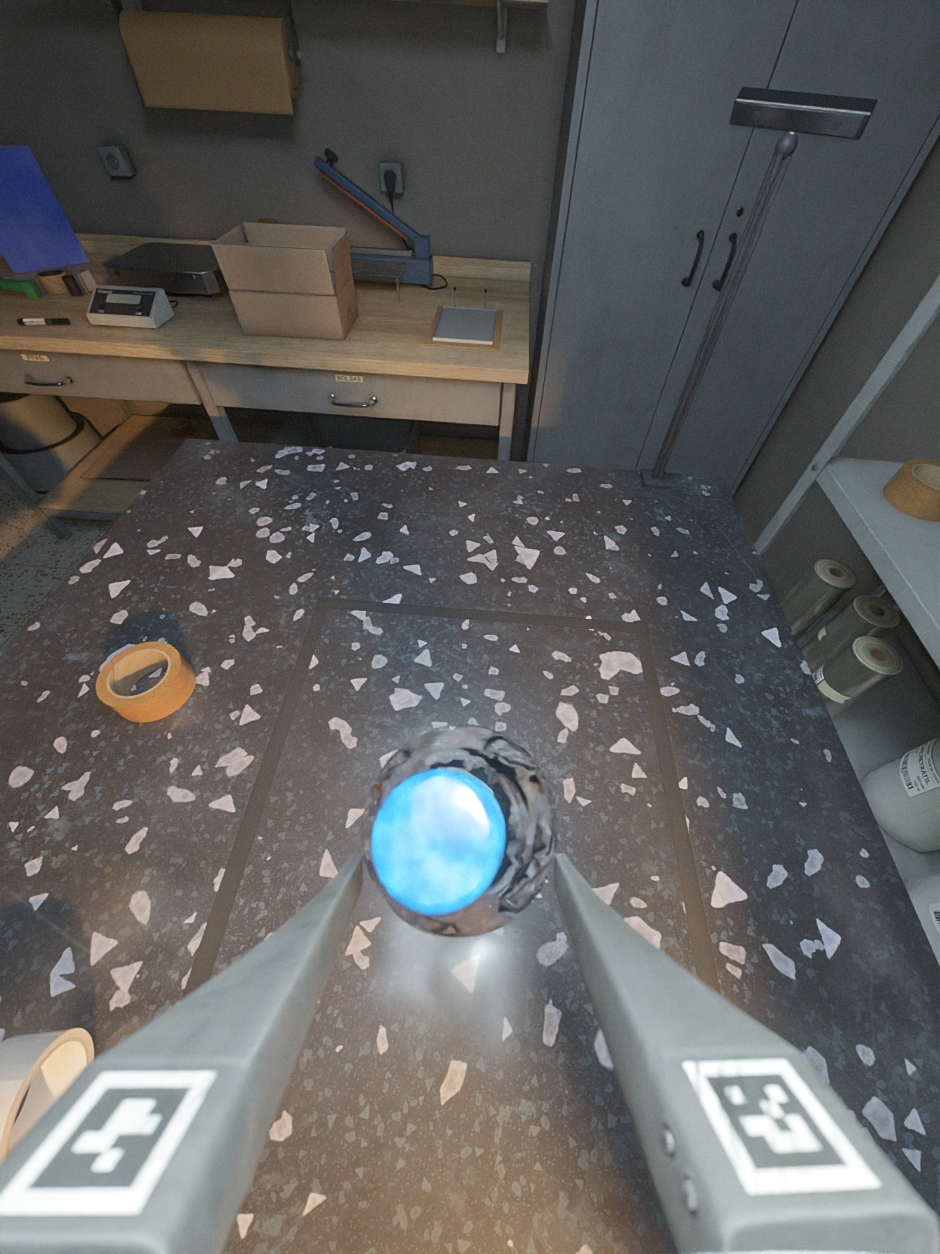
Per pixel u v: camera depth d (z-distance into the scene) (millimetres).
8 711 638
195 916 500
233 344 1271
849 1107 428
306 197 1577
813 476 858
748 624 795
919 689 1046
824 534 1432
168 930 491
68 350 1271
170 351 1258
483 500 978
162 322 1325
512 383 1309
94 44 1324
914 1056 452
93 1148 58
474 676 706
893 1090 436
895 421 1199
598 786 609
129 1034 439
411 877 93
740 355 1484
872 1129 419
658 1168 70
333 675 697
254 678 688
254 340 1292
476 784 101
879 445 1246
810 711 693
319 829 561
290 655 716
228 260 1162
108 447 2038
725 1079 70
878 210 1183
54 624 732
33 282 1514
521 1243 371
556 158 1462
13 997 451
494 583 829
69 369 1345
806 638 1125
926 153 1095
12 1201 52
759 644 769
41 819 554
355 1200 381
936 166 1125
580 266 1324
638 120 1087
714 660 744
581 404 1648
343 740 633
